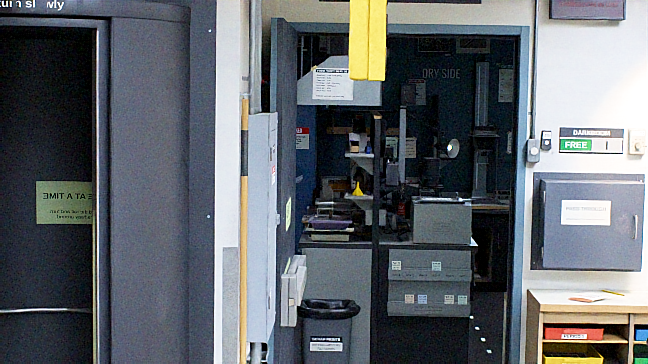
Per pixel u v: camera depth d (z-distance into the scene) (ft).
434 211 22.965
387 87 35.417
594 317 16.193
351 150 23.025
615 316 16.183
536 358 16.302
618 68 16.952
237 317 12.108
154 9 11.104
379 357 23.180
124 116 10.914
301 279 14.898
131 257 11.096
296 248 34.426
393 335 23.131
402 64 35.340
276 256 13.729
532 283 17.277
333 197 25.741
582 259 16.723
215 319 12.121
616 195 16.625
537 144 16.942
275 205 13.201
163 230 11.434
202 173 11.953
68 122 13.745
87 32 11.698
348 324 22.027
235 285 12.078
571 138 17.034
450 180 35.620
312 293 23.100
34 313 13.887
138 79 11.002
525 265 17.255
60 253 13.882
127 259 11.062
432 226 22.993
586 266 16.730
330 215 23.430
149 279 11.295
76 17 10.866
